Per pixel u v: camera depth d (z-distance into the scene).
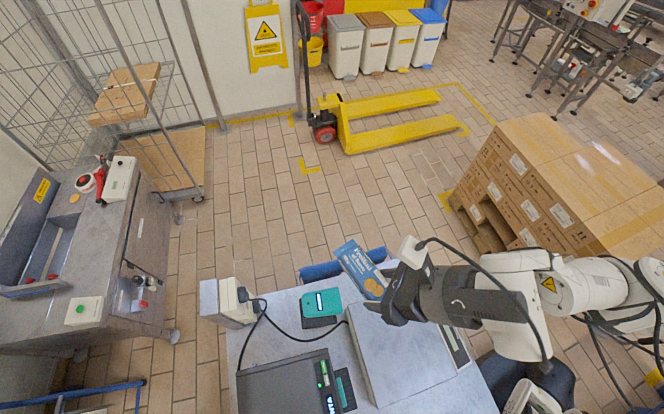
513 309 0.254
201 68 1.992
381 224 1.841
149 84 1.545
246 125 2.533
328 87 2.934
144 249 1.234
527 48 3.660
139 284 1.067
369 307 0.455
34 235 1.025
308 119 2.187
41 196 1.107
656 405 1.040
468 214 1.734
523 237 1.286
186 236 1.753
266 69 2.176
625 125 2.503
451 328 0.698
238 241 1.746
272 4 1.772
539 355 0.253
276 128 2.508
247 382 0.523
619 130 2.450
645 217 0.969
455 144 2.356
